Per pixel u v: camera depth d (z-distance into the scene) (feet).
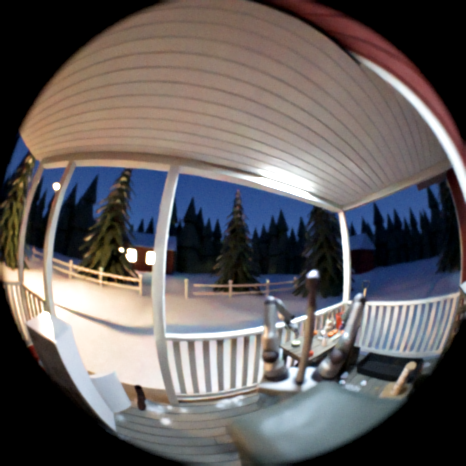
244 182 5.101
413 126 1.246
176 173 4.047
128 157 3.508
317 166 4.329
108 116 2.007
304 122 2.748
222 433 1.144
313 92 1.894
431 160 1.658
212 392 2.870
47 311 1.230
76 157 2.639
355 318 1.990
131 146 3.316
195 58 1.305
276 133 3.237
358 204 6.076
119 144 3.092
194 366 3.035
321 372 1.659
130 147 3.345
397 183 3.890
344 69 1.081
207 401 2.670
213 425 1.480
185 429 1.072
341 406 0.480
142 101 1.999
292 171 4.790
